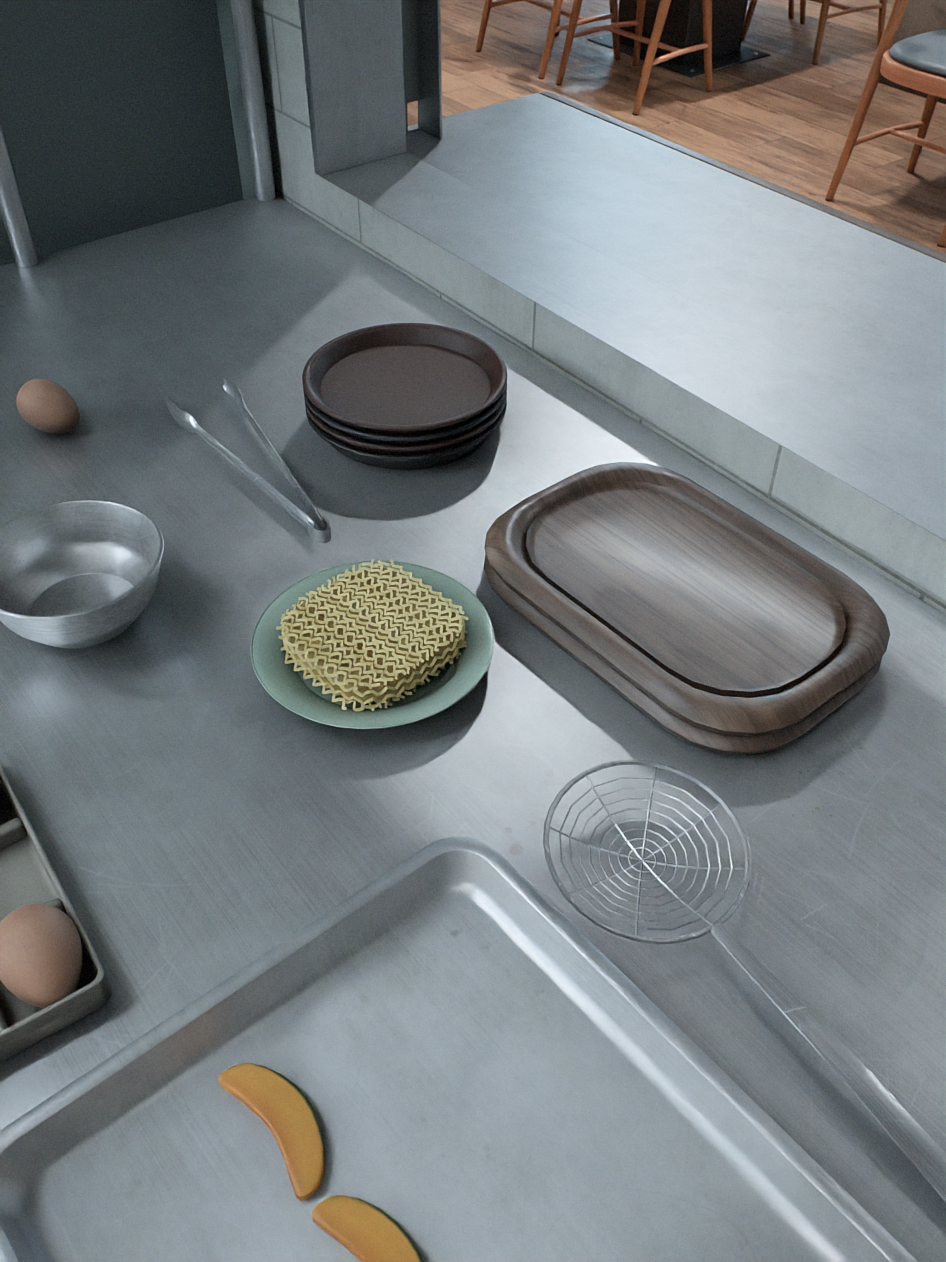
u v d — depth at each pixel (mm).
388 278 1196
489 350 989
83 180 1308
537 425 991
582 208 1211
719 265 1113
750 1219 509
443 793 691
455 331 1012
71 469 937
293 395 1024
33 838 634
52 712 737
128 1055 538
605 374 1016
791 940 618
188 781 696
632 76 4476
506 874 615
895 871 652
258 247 1249
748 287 1079
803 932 622
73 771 701
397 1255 490
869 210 3541
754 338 1005
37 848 630
